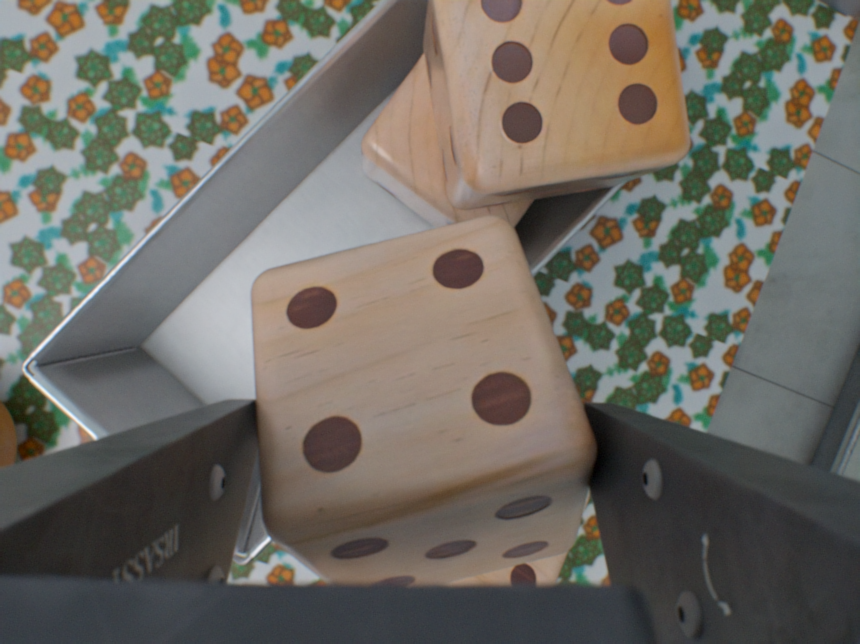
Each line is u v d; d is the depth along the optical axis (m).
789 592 0.063
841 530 0.056
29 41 0.294
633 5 0.182
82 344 0.256
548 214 0.284
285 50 0.307
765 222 0.340
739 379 1.232
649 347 0.338
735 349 0.344
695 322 0.340
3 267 0.301
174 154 0.305
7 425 0.280
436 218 0.280
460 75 0.182
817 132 0.340
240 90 0.306
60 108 0.298
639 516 0.106
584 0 0.181
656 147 0.186
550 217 0.278
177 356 0.312
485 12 0.181
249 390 0.317
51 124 0.298
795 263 1.227
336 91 0.261
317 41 0.309
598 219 0.330
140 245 0.234
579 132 0.184
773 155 0.338
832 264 1.236
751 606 0.070
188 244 0.263
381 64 0.276
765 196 0.339
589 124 0.184
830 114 1.212
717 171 0.335
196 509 0.103
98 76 0.299
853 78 1.212
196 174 0.307
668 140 0.186
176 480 0.094
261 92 0.308
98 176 0.302
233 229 0.290
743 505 0.072
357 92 0.279
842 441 1.205
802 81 0.336
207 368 0.314
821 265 1.233
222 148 0.308
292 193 0.312
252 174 0.259
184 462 0.097
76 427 0.310
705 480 0.082
